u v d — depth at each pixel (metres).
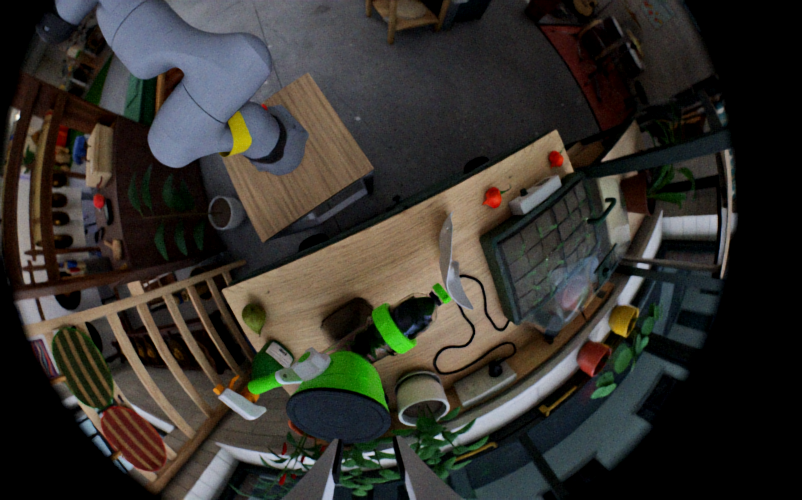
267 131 0.393
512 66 1.361
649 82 0.843
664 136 0.282
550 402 0.218
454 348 0.403
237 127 0.333
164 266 0.751
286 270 0.430
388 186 1.303
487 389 0.309
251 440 0.306
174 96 0.203
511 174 0.435
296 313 0.421
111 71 1.644
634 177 0.298
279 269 0.431
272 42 1.430
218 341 0.704
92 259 0.392
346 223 1.291
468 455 0.189
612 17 0.658
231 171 0.590
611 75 1.346
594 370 0.184
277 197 0.579
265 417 0.440
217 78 0.216
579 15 1.455
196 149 0.260
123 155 0.610
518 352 0.385
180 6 1.629
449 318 0.411
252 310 0.383
